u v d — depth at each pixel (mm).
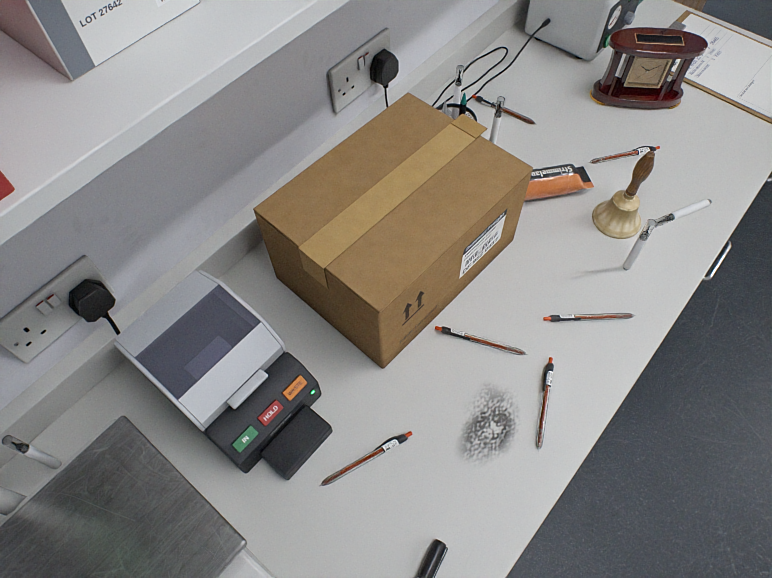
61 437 802
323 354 860
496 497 747
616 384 824
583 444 780
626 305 891
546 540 1544
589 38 1141
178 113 404
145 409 821
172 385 811
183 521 641
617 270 925
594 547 1532
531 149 1068
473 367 843
